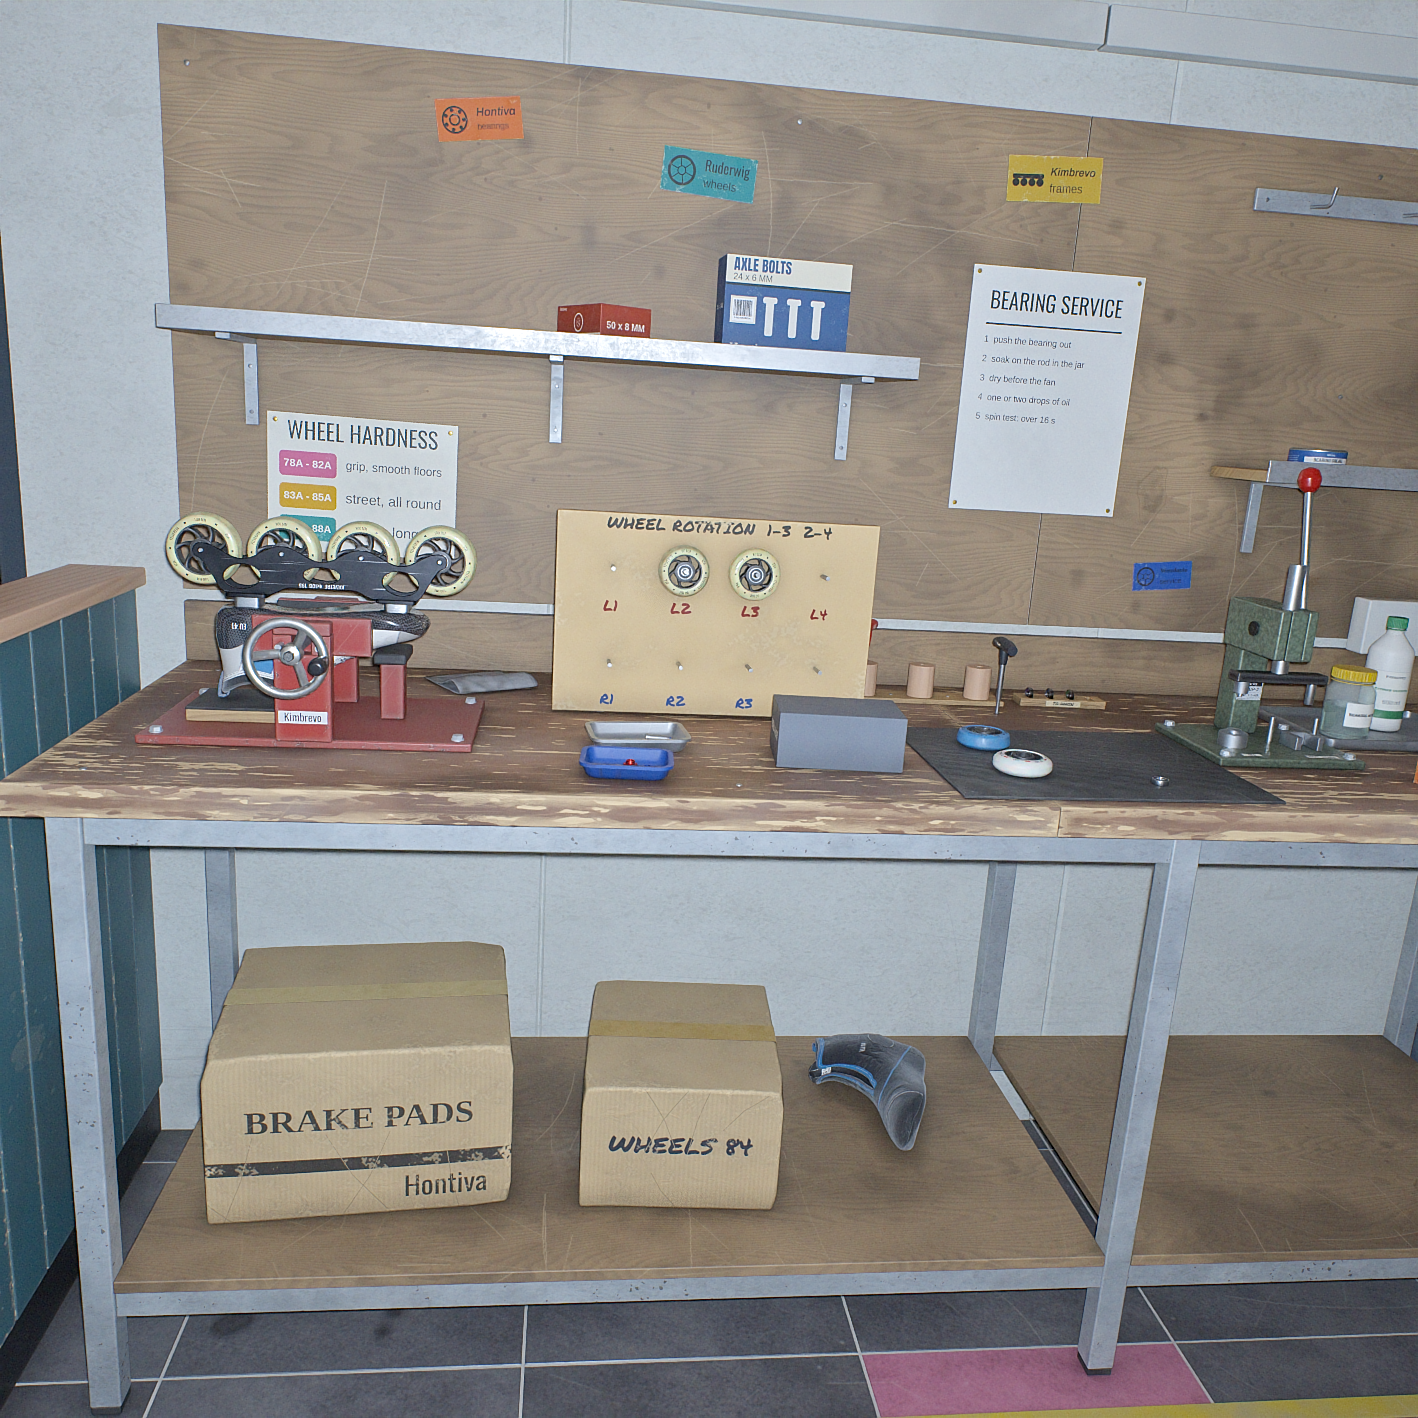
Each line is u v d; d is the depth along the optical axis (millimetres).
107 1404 1590
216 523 1566
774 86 1871
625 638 1779
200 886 2108
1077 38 1887
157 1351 1705
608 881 2193
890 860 2247
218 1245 1625
